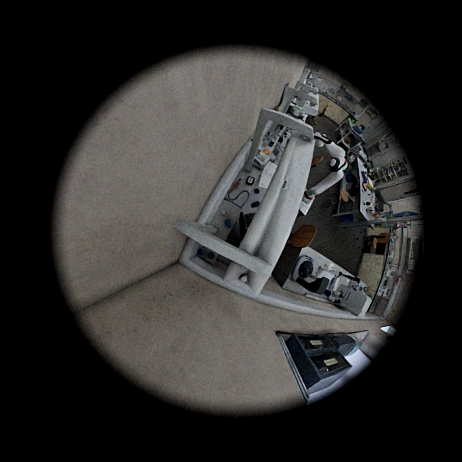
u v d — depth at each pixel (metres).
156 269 0.346
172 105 0.096
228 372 0.110
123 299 0.150
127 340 0.074
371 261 1.395
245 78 0.142
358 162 1.143
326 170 1.943
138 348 0.076
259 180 1.038
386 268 0.941
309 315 0.517
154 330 0.139
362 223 1.156
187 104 0.117
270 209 0.290
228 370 0.115
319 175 1.925
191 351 0.137
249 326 0.309
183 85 0.072
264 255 0.276
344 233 1.846
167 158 0.184
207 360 0.129
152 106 0.069
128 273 0.193
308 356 0.158
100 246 0.100
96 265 0.092
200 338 0.187
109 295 0.124
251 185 0.797
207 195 0.539
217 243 0.216
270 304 0.547
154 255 0.307
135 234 0.194
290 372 0.116
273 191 0.295
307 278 0.924
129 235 0.175
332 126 2.140
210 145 0.303
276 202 0.290
